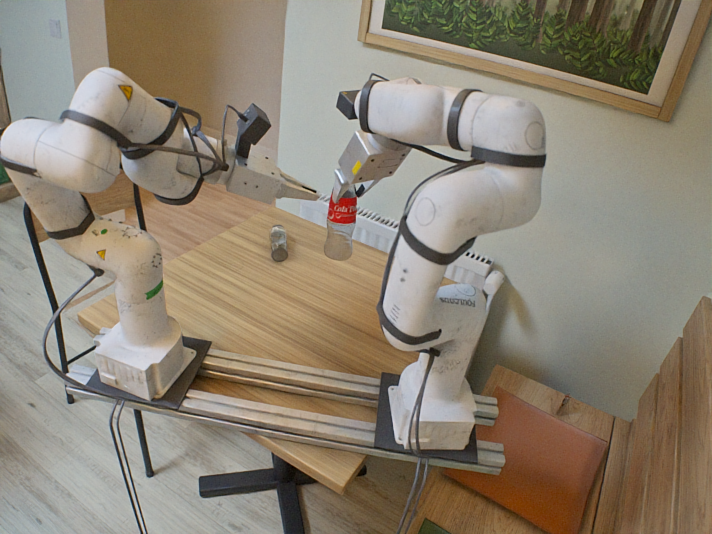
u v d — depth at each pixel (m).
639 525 0.915
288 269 1.317
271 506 1.531
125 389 0.857
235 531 1.446
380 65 1.459
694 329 1.113
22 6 2.181
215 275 1.255
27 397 1.724
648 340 1.404
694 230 1.221
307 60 1.570
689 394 0.968
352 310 1.209
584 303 1.458
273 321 1.140
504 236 1.497
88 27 2.163
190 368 0.928
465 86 1.364
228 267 1.290
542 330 1.566
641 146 1.205
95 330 1.056
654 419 1.151
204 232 2.810
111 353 0.830
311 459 0.854
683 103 1.117
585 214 1.349
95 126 0.593
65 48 2.143
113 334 0.868
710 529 0.635
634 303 1.381
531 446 1.242
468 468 0.866
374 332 1.153
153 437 1.676
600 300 1.429
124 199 1.592
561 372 1.595
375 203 1.676
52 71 2.262
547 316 1.537
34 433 1.607
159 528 1.416
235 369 0.954
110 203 1.559
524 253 1.488
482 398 0.966
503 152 0.597
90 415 1.708
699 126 1.119
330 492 1.599
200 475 1.585
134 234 0.764
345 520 1.524
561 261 1.440
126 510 1.445
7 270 2.301
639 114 1.177
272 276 1.282
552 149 1.320
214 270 1.272
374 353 1.095
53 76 2.274
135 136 0.676
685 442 0.878
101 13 2.190
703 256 1.235
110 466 1.558
